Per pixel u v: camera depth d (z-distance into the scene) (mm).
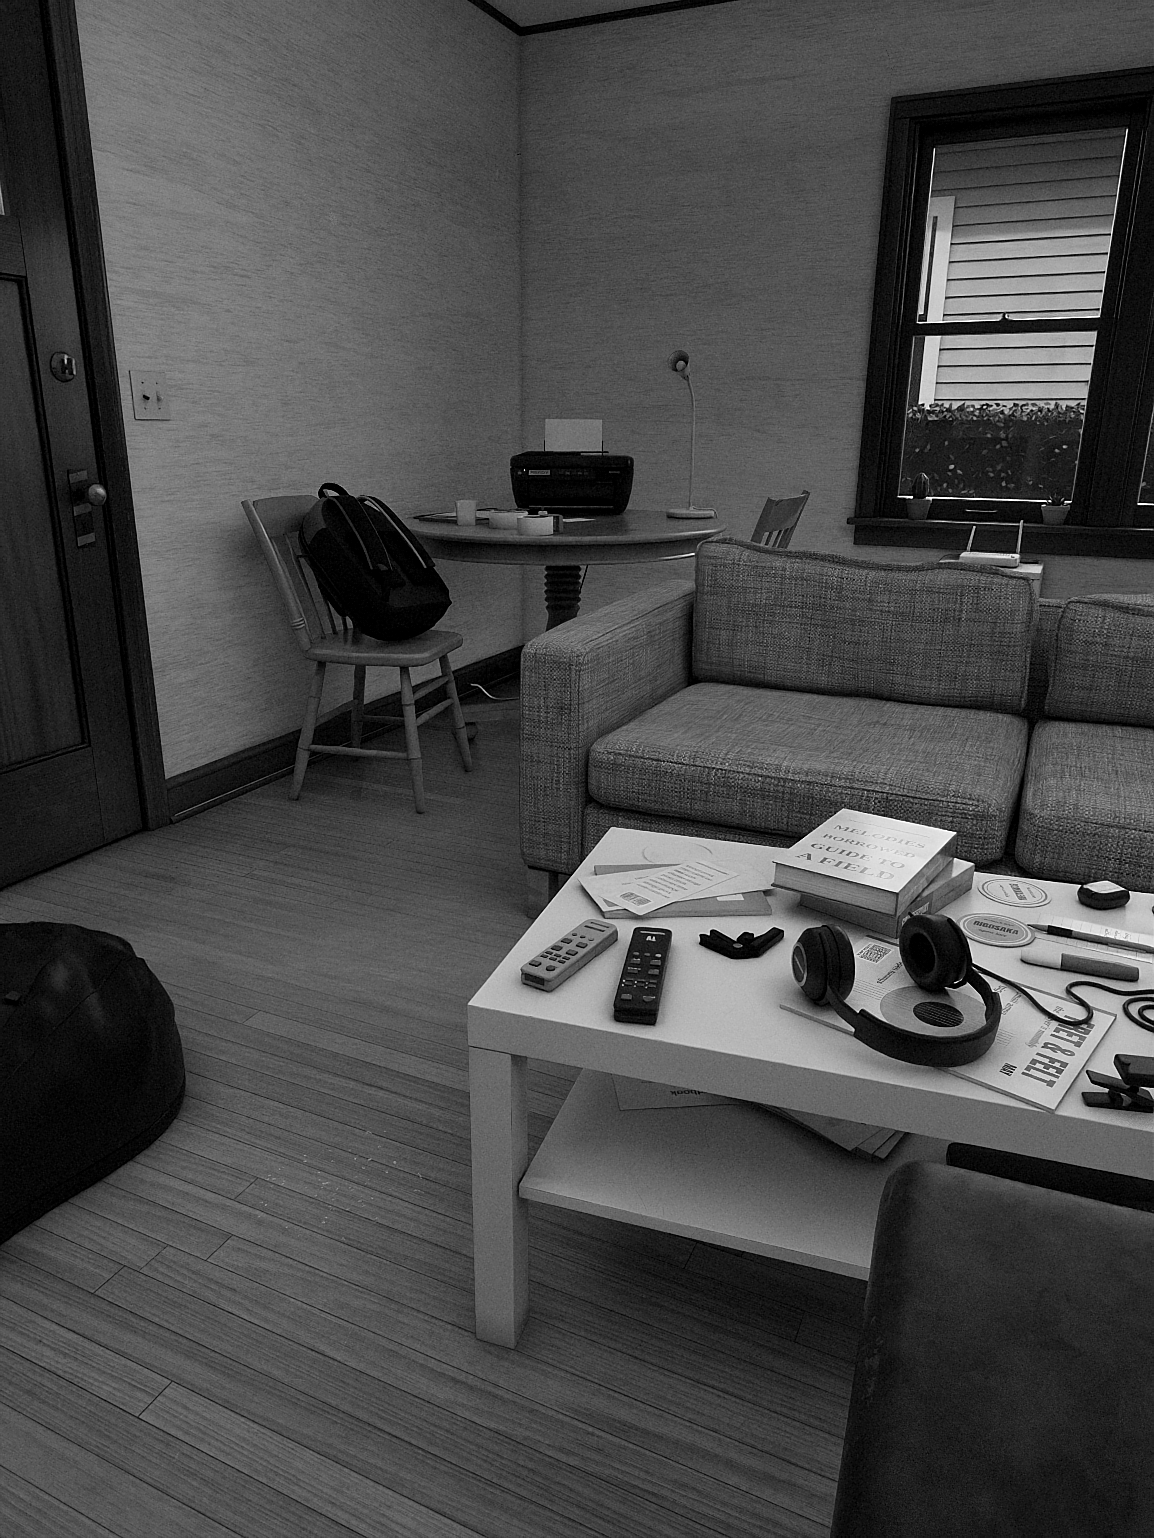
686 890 1354
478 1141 1153
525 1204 1209
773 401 3894
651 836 1563
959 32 3342
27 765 2449
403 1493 1060
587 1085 1346
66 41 2265
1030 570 3397
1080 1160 939
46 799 2501
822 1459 1098
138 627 2659
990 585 2261
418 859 2621
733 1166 1200
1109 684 2187
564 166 3986
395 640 2998
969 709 2369
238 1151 1560
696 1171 1191
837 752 2034
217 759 2999
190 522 2786
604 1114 1289
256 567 3036
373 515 3077
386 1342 1235
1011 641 2273
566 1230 1410
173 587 2763
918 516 3749
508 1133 1136
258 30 2768
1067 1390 552
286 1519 1034
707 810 2027
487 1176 1163
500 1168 1154
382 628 2877
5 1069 1392
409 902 2383
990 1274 626
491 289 3989
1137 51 3166
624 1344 1235
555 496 3724
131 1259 1356
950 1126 969
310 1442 1113
